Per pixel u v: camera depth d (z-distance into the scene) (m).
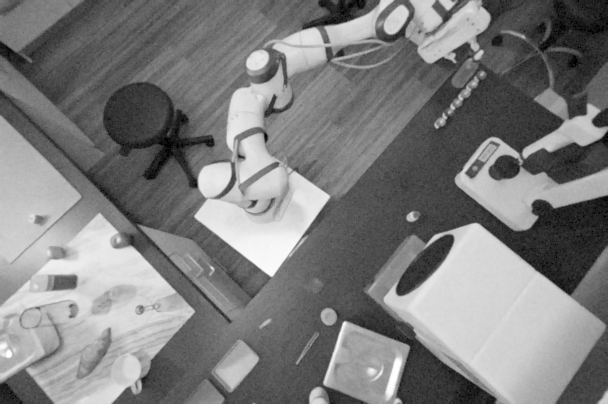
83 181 1.073
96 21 2.132
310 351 0.835
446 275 0.519
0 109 1.134
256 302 0.864
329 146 1.912
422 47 0.908
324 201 1.176
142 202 1.863
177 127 1.848
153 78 2.034
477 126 0.957
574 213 0.897
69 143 1.684
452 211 0.905
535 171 0.669
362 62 2.027
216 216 1.173
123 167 1.911
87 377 0.942
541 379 0.484
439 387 0.810
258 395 0.815
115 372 0.904
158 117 1.423
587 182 0.669
